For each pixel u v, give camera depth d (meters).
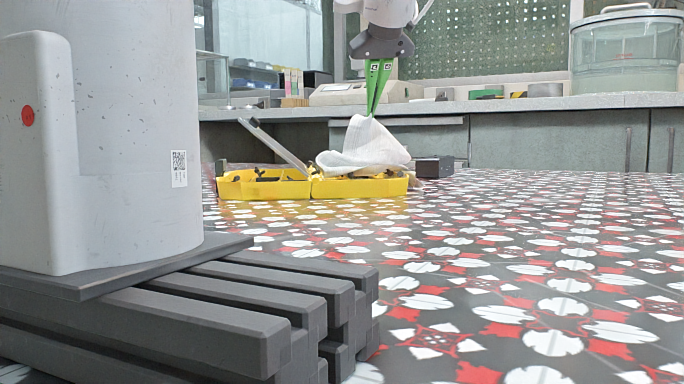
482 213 0.624
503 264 0.383
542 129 1.442
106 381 0.193
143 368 0.183
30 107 0.192
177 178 0.228
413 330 0.257
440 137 1.586
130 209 0.212
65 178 0.197
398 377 0.208
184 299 0.186
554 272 0.360
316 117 1.810
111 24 0.202
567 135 1.412
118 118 0.206
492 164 1.519
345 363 0.202
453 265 0.382
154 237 0.220
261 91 2.697
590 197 0.763
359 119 0.868
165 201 0.223
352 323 0.206
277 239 0.483
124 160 0.209
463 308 0.289
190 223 0.239
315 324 0.180
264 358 0.155
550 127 1.431
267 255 0.252
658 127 1.308
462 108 1.496
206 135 2.152
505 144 1.495
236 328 0.159
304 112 1.758
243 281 0.216
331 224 0.560
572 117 1.402
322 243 0.463
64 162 0.197
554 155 1.434
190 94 0.238
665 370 0.212
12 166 0.203
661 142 1.308
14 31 0.196
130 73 0.208
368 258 0.406
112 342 0.200
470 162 1.549
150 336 0.178
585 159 1.397
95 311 0.191
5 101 0.201
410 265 0.383
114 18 0.202
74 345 0.204
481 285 0.331
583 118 1.389
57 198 0.195
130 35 0.206
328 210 0.662
